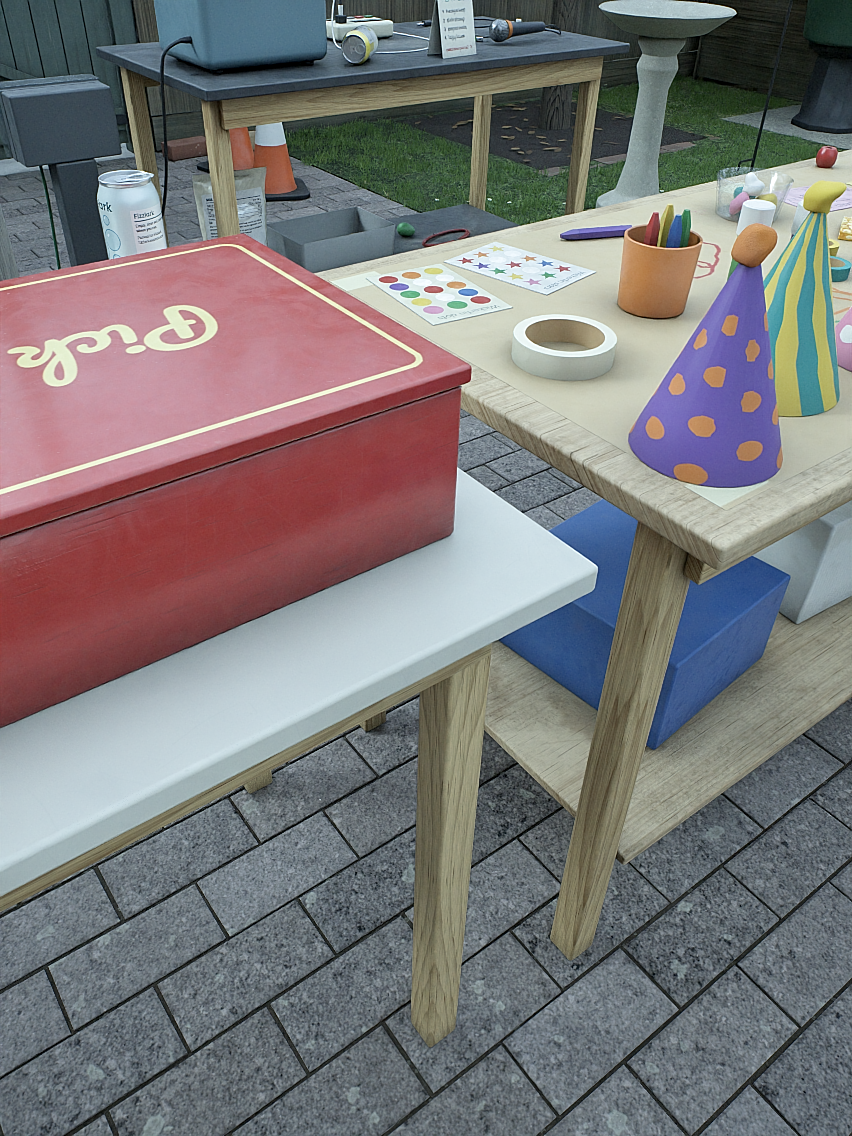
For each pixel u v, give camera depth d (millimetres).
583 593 574
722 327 647
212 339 537
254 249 663
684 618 1092
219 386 489
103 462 425
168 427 453
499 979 1091
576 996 1076
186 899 1168
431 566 566
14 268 1714
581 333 873
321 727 480
